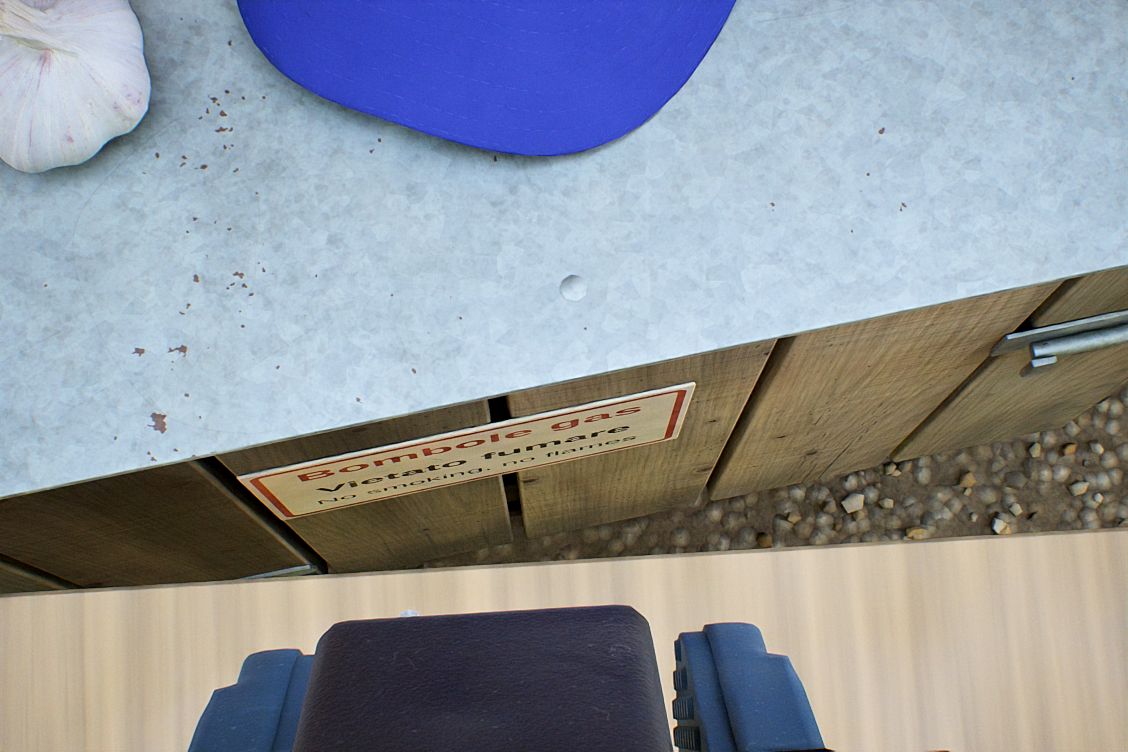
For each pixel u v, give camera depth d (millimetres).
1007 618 617
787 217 536
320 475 829
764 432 986
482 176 539
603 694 160
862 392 929
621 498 1115
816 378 864
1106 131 542
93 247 534
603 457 955
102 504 799
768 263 533
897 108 543
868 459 1178
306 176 539
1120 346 958
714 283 532
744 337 529
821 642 615
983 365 953
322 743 154
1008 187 538
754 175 539
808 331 530
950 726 610
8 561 908
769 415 937
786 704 219
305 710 162
